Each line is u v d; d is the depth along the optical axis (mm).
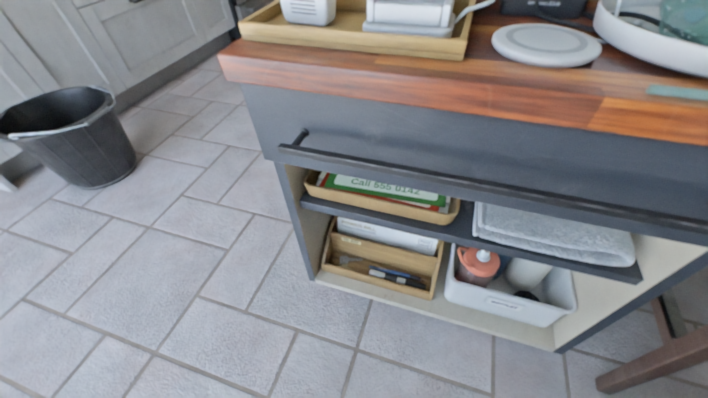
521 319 634
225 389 655
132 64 1410
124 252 911
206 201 1046
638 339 699
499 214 464
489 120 287
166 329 747
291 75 302
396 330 729
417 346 703
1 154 1046
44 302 806
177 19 1580
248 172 1141
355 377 663
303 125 364
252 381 664
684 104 220
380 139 343
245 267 861
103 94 1064
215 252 899
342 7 376
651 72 255
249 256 885
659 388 633
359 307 771
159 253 902
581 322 542
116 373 683
